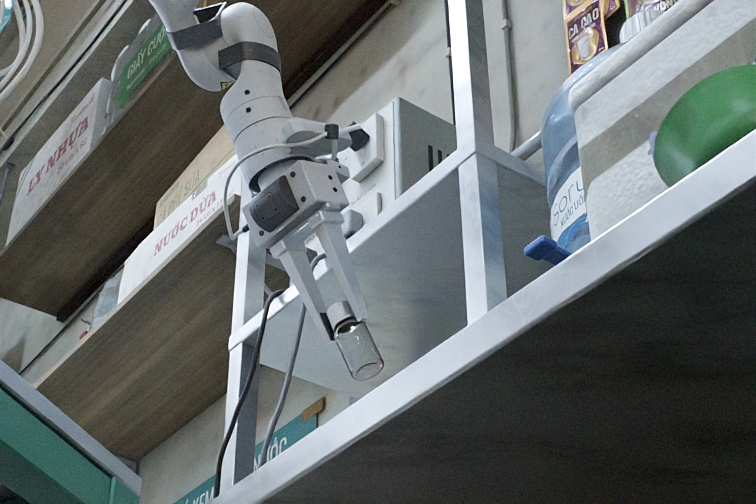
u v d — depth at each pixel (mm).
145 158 2876
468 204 1349
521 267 1546
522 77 1986
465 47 1475
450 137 1725
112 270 3180
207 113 2759
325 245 1284
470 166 1373
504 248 1514
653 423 827
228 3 2505
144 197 2988
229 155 2156
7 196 3593
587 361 764
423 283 1570
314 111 2568
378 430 829
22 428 865
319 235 1288
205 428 2448
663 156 724
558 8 1974
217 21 1356
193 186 2249
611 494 911
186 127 2794
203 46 1372
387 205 1606
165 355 2311
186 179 2297
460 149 1398
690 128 701
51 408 901
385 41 2421
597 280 698
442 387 786
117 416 2489
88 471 933
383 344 1682
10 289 3282
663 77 884
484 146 1387
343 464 867
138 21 3066
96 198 2988
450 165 1403
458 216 1463
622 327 734
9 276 3235
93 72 3202
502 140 1968
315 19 2543
